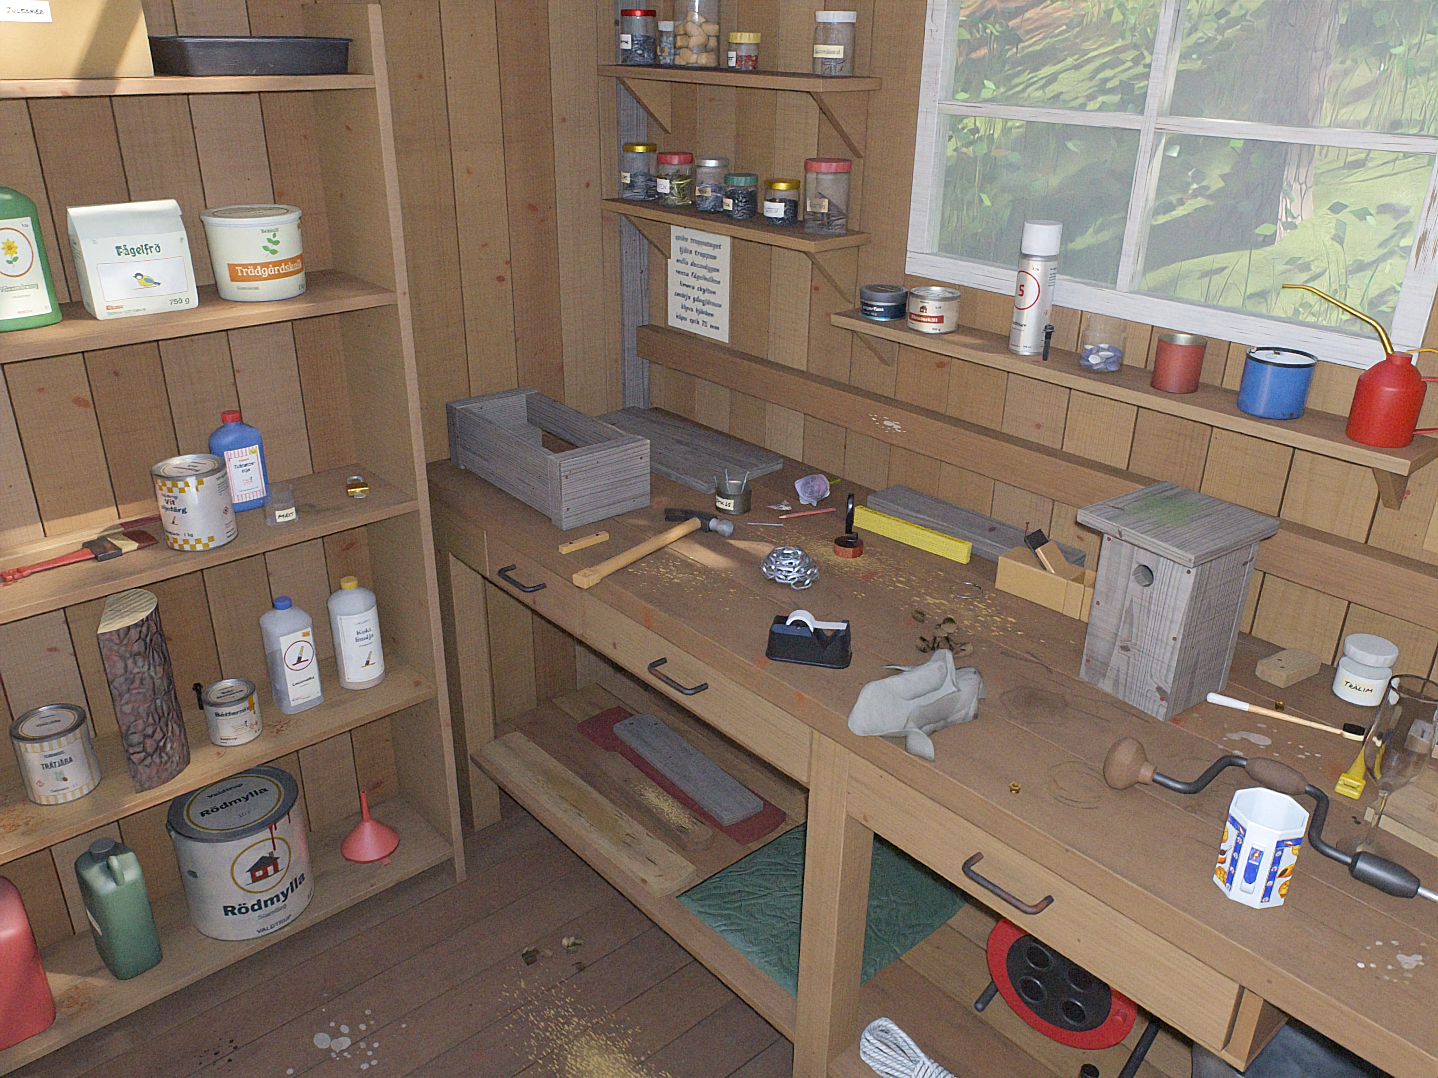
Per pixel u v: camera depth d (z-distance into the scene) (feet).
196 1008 7.029
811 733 5.229
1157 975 4.081
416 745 7.950
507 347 7.872
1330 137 4.781
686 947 6.650
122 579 5.832
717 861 7.266
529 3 7.168
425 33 6.794
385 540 7.388
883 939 6.651
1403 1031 3.402
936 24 6.057
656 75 7.071
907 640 5.507
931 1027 6.092
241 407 6.785
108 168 5.919
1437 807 4.329
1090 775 4.534
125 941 6.706
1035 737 4.774
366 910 7.818
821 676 5.193
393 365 6.604
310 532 6.440
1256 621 5.596
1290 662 5.226
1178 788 4.305
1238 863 3.835
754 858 7.267
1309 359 4.991
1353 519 5.120
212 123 6.181
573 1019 6.996
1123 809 4.345
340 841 7.984
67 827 6.067
